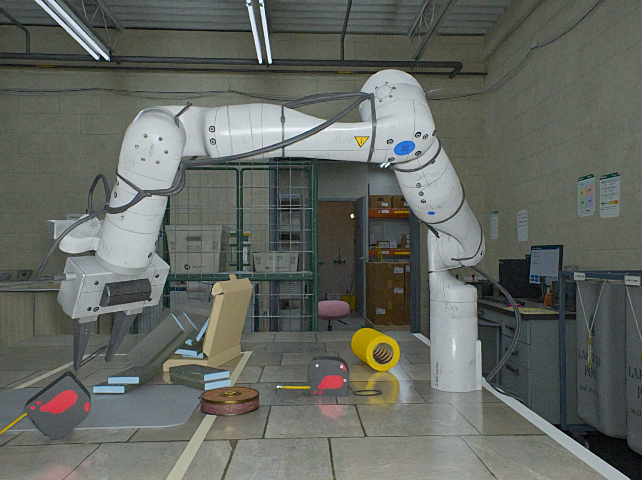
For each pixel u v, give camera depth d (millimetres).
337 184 9963
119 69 5635
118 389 1027
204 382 1052
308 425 842
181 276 3196
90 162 5608
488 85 5704
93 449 749
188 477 651
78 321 740
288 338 1707
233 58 5336
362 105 728
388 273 7112
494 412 910
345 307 5331
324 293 11529
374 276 7137
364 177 9992
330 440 775
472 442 766
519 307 3308
